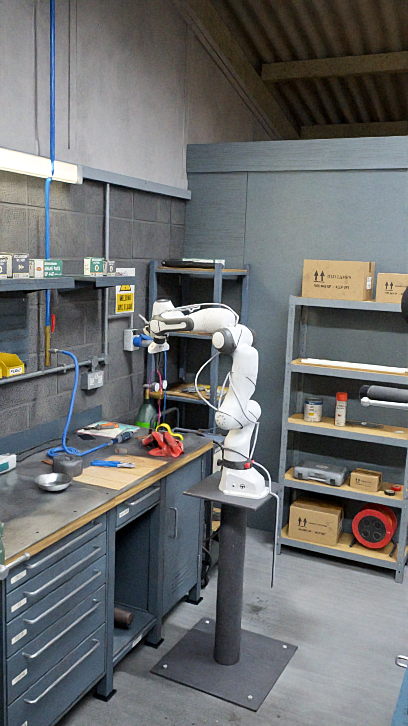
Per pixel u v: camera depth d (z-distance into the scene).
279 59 5.325
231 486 2.804
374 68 4.976
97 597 2.563
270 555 4.084
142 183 3.774
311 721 2.631
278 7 4.603
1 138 2.766
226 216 4.259
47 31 2.983
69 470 2.714
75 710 2.641
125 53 3.566
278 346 4.225
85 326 3.486
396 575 3.798
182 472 3.154
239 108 5.037
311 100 5.949
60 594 2.332
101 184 3.480
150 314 4.010
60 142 3.147
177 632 3.213
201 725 2.584
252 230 4.196
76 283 3.174
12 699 2.146
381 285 3.641
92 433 3.399
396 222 3.816
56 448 3.082
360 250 3.925
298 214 4.056
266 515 4.421
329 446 4.169
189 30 4.169
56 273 2.859
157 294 4.153
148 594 3.066
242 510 2.841
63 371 3.293
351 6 4.530
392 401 1.139
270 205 4.124
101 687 2.712
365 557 3.864
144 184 3.795
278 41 5.049
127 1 3.532
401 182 3.775
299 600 3.560
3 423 2.978
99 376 3.567
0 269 2.550
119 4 3.468
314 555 4.108
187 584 3.347
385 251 3.864
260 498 2.761
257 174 4.133
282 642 3.143
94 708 2.657
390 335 3.916
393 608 3.515
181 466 3.136
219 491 2.824
